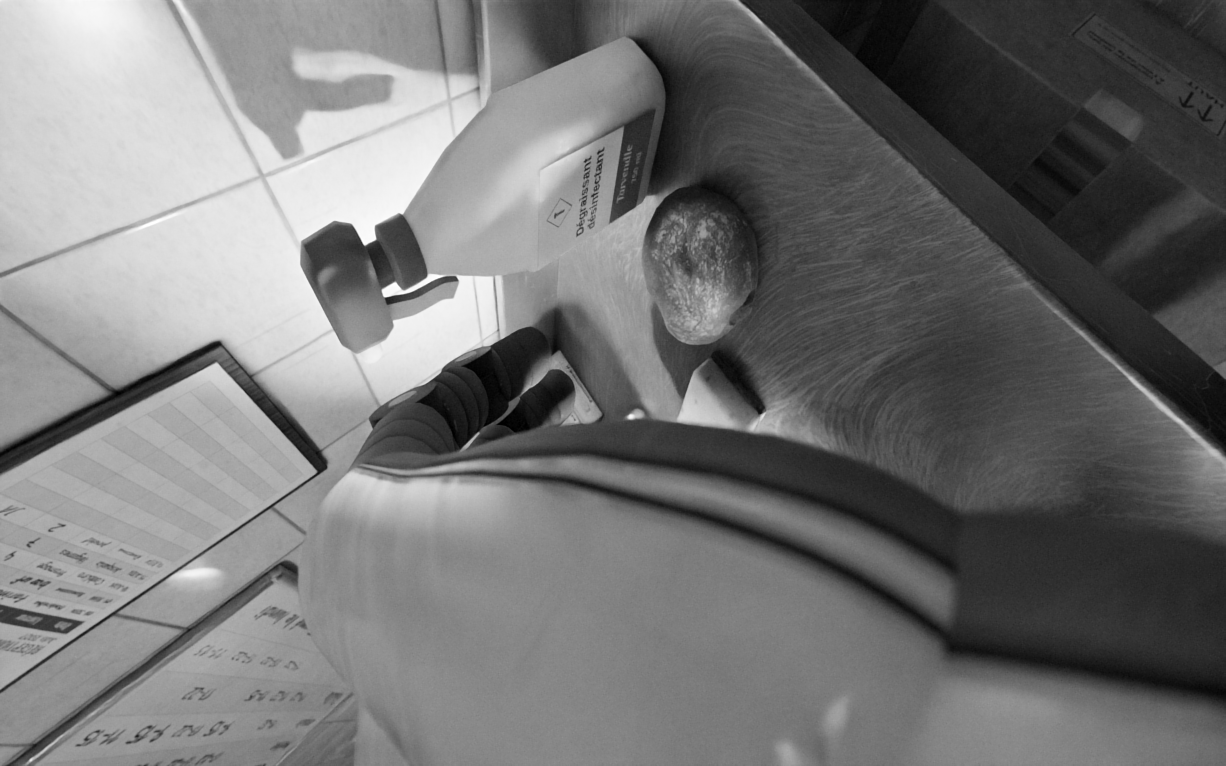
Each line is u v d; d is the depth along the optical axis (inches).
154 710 25.89
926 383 11.10
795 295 13.12
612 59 13.16
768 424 16.30
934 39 20.67
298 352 17.86
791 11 11.20
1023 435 9.90
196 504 18.62
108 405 14.09
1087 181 18.77
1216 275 17.26
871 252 10.87
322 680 41.00
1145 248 18.33
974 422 10.58
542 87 12.18
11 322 11.64
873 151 9.96
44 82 9.65
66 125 10.22
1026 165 19.97
